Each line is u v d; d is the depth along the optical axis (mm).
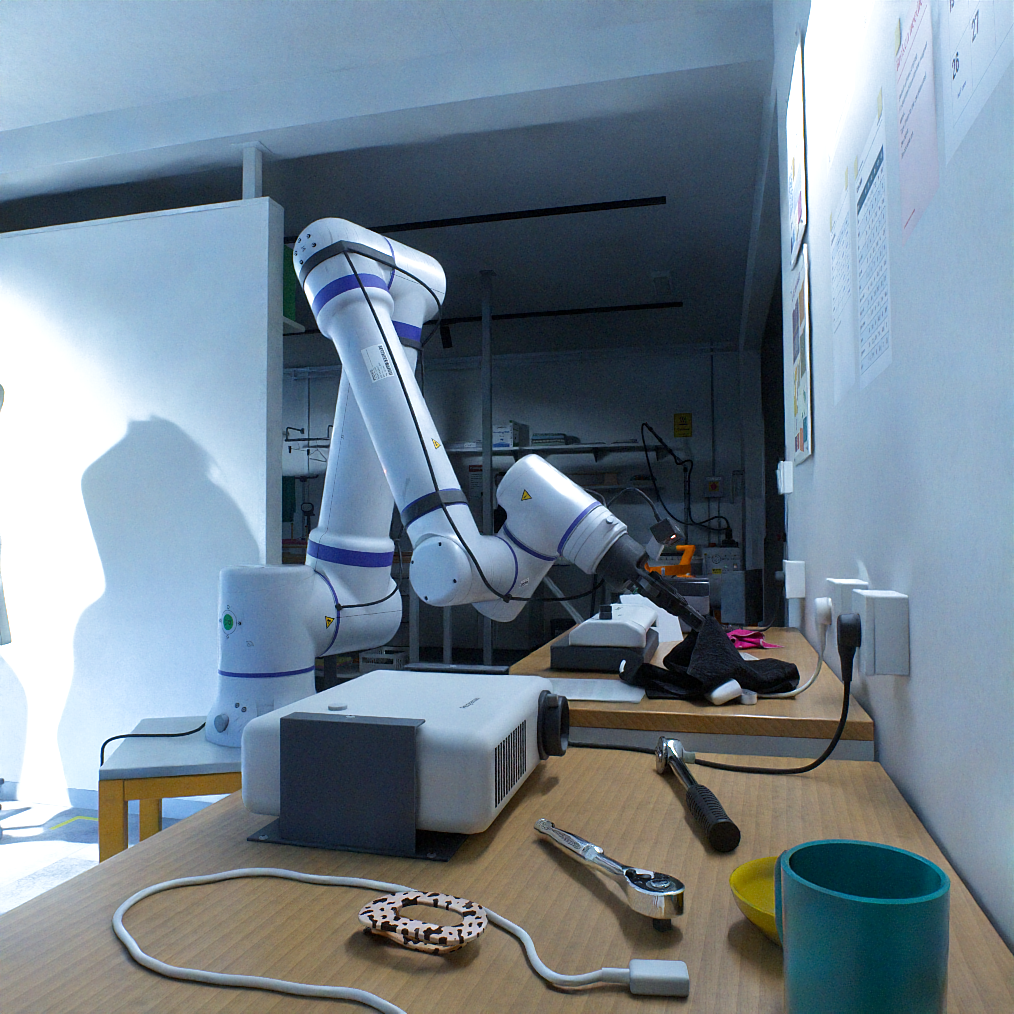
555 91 2571
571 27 2510
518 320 6015
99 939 528
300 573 1348
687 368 6752
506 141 3256
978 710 601
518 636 6414
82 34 2505
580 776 894
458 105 2654
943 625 695
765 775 891
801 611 1911
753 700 1069
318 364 7516
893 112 847
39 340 3093
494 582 1188
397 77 2683
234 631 1313
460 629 6534
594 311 5681
